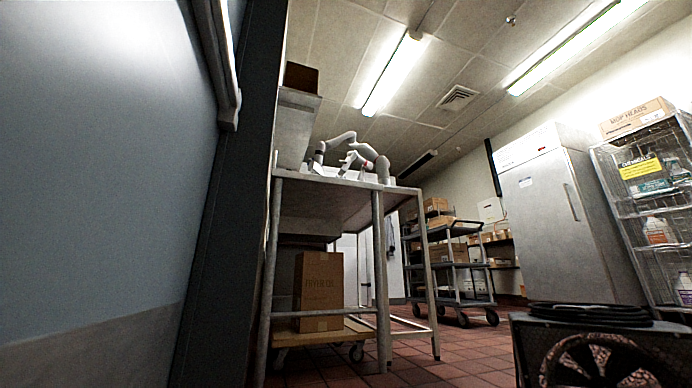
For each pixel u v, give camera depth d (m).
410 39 2.311
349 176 4.158
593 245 2.087
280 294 2.103
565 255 2.275
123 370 0.416
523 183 2.729
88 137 0.289
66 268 0.277
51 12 0.229
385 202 1.657
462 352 1.277
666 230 1.991
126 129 0.359
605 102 2.715
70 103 0.260
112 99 0.323
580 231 2.184
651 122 2.069
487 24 2.277
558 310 0.492
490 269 3.709
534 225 2.570
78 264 0.294
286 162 2.143
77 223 0.286
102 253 0.335
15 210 0.216
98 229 0.322
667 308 1.874
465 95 3.147
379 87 2.897
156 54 0.419
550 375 0.458
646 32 2.359
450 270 4.734
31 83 0.218
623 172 2.187
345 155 4.655
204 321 0.720
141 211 0.424
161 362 0.580
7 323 0.219
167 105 0.478
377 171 1.673
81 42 0.266
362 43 2.453
